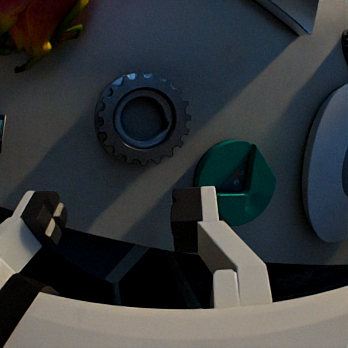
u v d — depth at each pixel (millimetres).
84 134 145
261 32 159
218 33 151
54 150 141
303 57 176
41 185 144
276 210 208
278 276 1620
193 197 77
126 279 1237
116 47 135
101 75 138
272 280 1611
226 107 168
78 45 127
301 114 190
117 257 911
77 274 1146
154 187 168
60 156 144
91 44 130
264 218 206
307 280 1794
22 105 127
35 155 138
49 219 81
